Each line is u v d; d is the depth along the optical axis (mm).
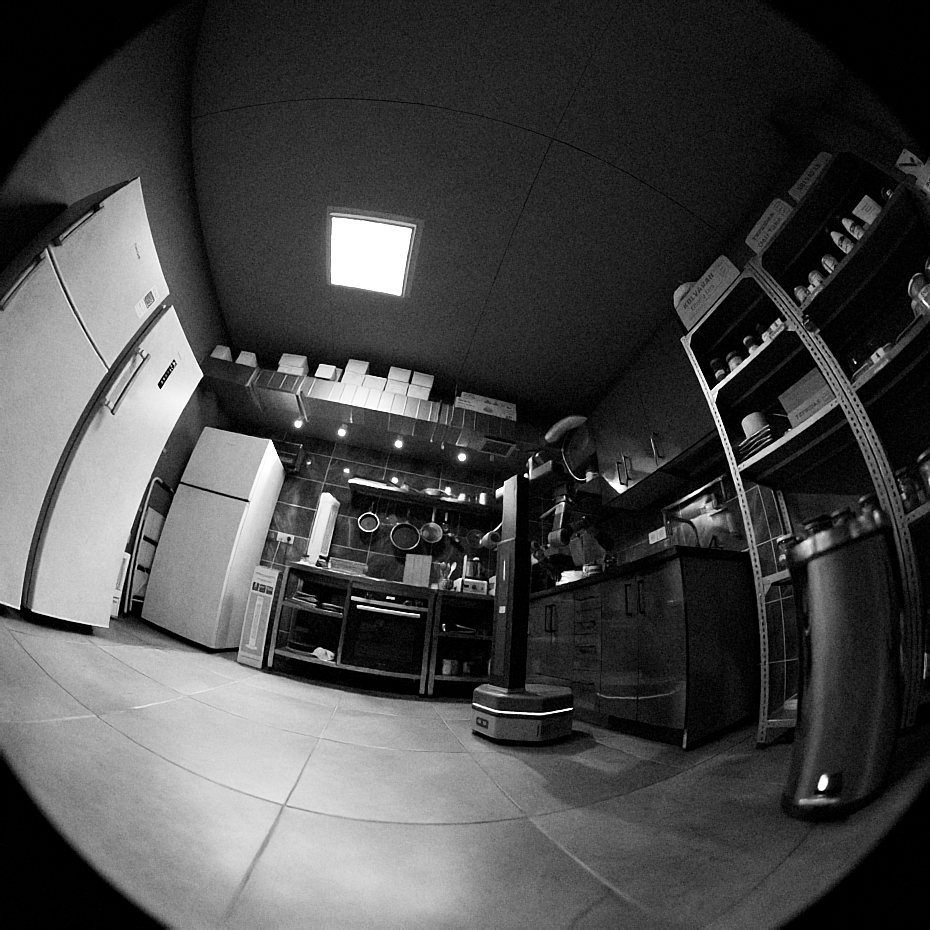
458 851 379
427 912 180
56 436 580
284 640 2439
